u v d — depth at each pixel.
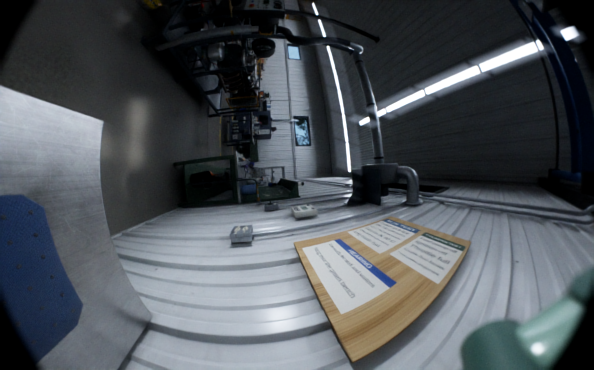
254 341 0.140
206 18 0.497
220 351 0.105
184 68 0.911
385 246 0.386
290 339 0.152
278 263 0.416
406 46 1.527
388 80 2.471
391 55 2.036
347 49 0.999
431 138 1.818
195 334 0.118
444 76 1.104
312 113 6.276
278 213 1.049
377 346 0.092
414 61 1.550
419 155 2.182
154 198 0.891
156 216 0.883
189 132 1.617
